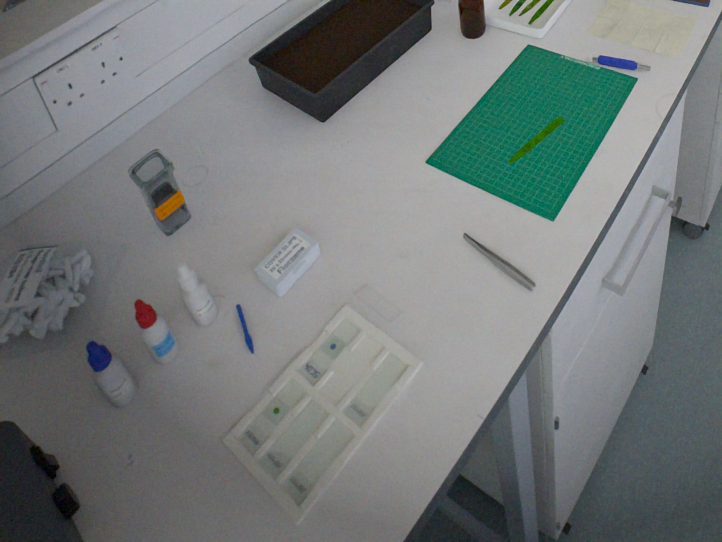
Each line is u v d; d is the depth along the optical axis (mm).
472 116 917
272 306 658
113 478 491
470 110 928
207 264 707
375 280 687
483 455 1058
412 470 504
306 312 652
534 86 965
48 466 474
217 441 523
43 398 553
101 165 859
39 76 763
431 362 598
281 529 459
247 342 610
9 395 556
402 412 553
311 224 761
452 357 602
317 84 943
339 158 862
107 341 611
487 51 1058
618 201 765
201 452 513
